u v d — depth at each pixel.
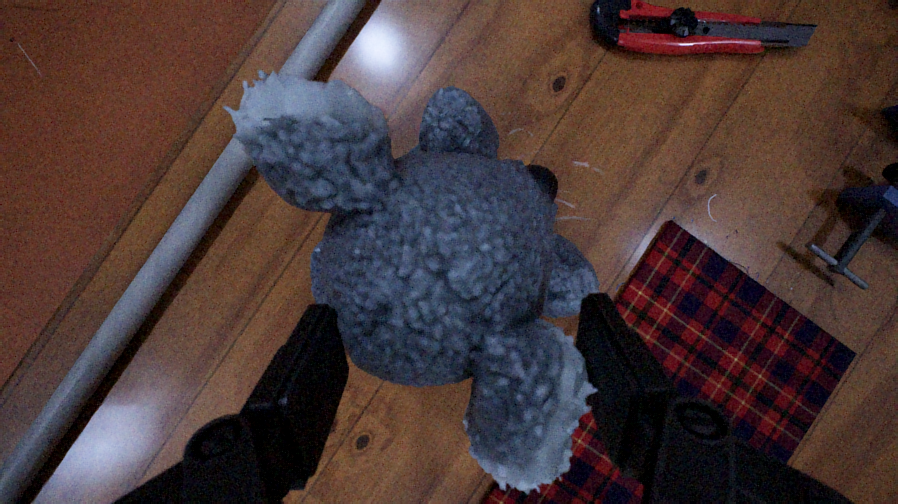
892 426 0.321
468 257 0.102
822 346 0.309
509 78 0.288
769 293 0.304
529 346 0.109
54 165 0.965
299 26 0.276
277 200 0.277
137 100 0.977
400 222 0.103
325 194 0.105
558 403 0.102
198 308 0.275
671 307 0.298
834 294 0.314
